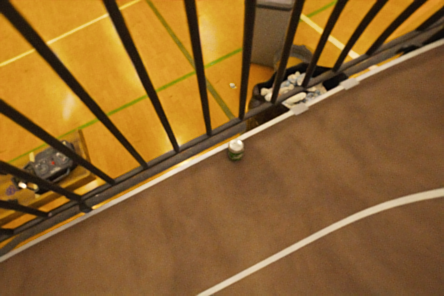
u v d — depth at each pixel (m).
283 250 0.897
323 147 1.043
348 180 0.963
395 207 0.902
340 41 2.247
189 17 0.534
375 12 0.820
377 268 0.837
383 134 1.021
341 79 1.281
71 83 0.539
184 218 1.021
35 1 3.675
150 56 2.652
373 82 1.136
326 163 1.010
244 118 1.040
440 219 0.880
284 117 1.142
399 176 0.943
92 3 3.360
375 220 0.891
